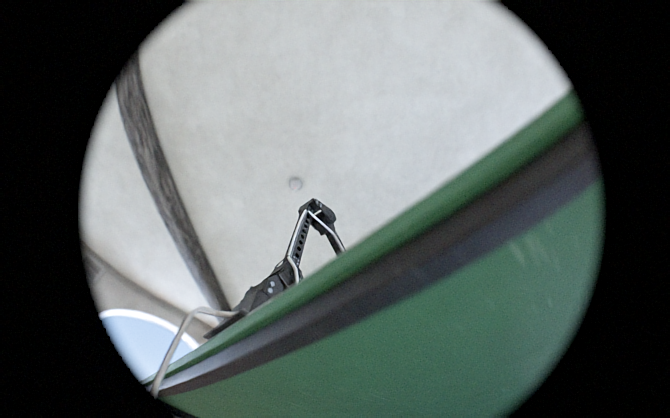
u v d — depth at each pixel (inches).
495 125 66.56
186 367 14.62
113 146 70.46
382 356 12.34
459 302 9.56
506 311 10.06
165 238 93.63
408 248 7.26
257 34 54.70
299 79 61.10
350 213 85.21
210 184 79.16
